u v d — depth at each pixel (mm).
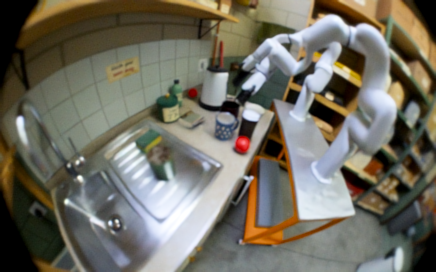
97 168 328
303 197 390
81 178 272
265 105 1704
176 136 533
